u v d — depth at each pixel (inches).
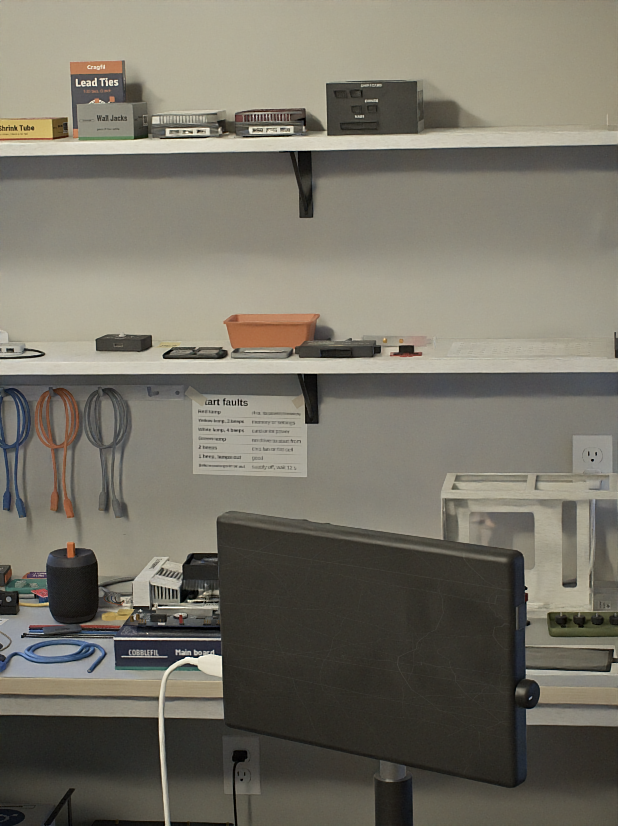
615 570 145.85
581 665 123.47
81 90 140.36
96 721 153.11
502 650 43.19
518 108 141.13
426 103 141.91
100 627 134.63
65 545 151.03
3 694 126.43
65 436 147.52
